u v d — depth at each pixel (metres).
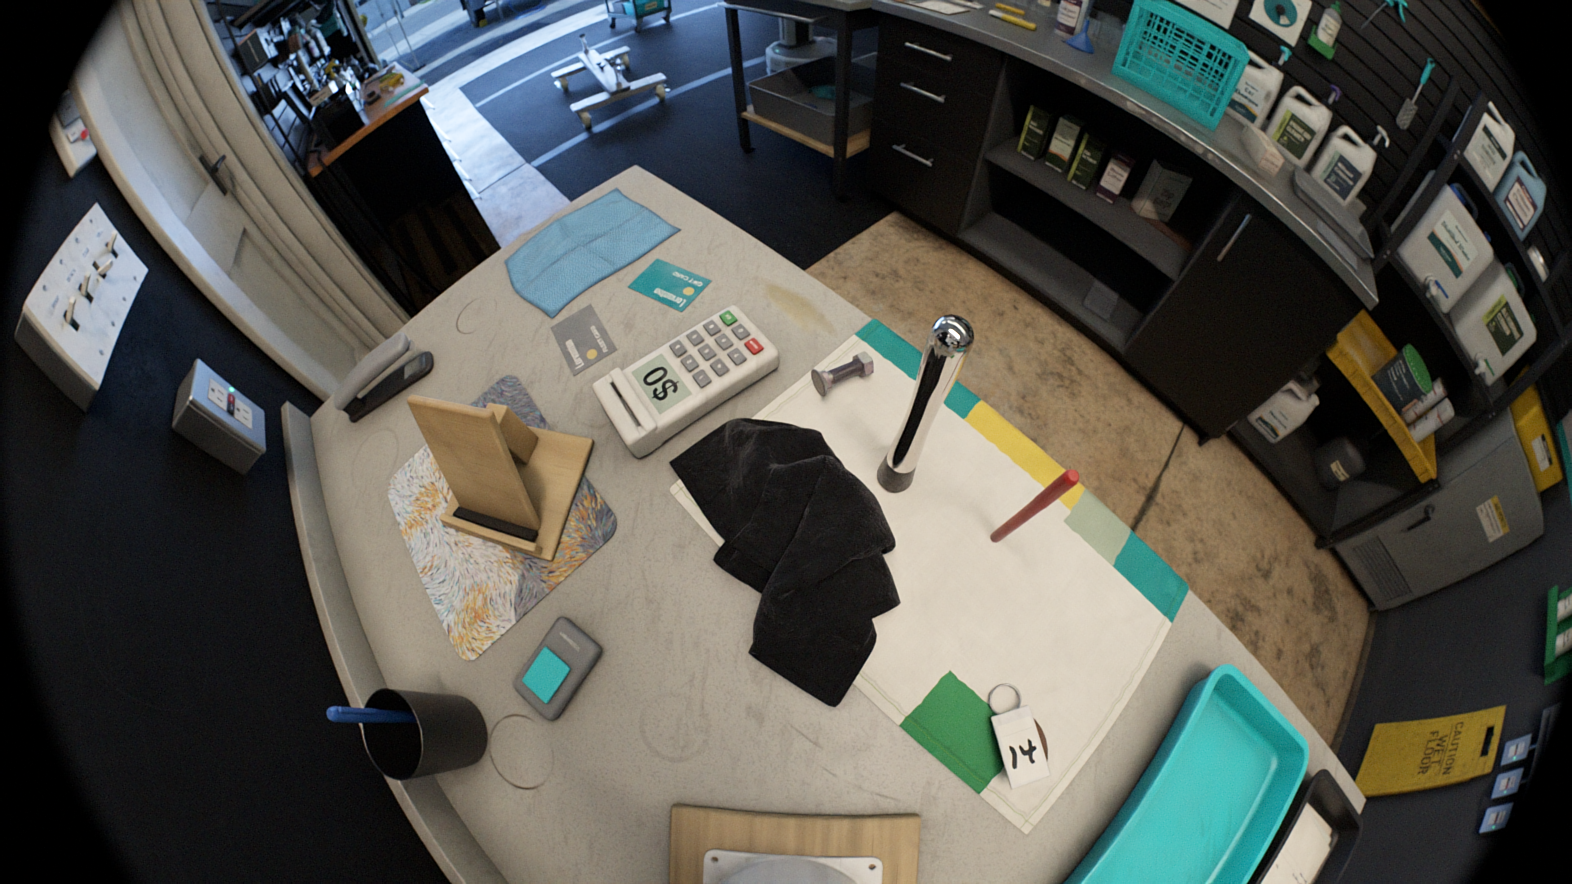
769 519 0.379
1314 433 1.281
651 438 0.409
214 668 0.141
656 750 0.314
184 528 0.170
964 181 1.483
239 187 0.579
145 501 0.130
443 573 0.373
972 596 0.362
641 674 0.341
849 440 0.428
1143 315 1.507
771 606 0.337
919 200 1.699
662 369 0.432
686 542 0.390
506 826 0.273
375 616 0.350
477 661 0.339
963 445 0.423
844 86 1.471
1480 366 0.372
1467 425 0.478
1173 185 1.108
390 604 0.357
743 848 0.270
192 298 0.260
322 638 0.287
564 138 2.373
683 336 0.449
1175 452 1.379
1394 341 0.817
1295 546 1.181
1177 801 0.259
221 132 0.445
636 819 0.287
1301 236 0.682
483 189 2.197
